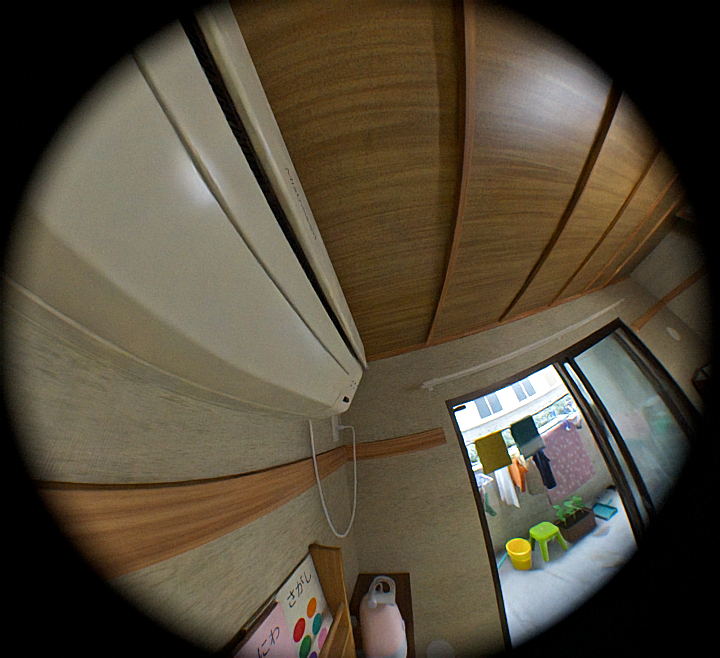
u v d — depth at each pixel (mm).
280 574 93
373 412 705
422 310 615
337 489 420
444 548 255
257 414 241
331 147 188
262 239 94
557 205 229
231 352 93
